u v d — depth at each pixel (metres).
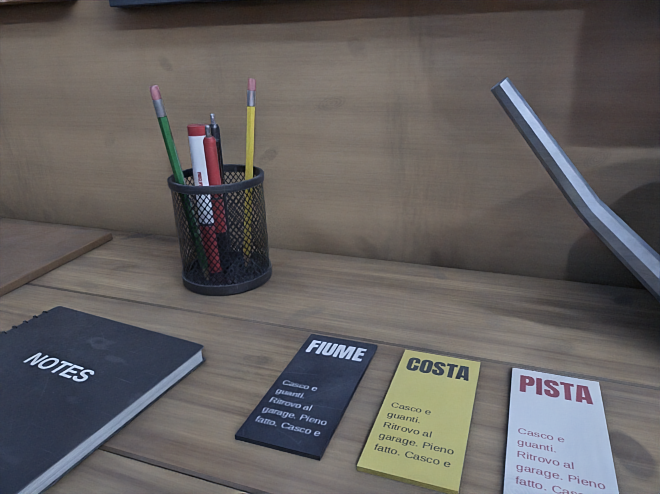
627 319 0.387
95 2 0.527
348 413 0.299
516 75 0.417
